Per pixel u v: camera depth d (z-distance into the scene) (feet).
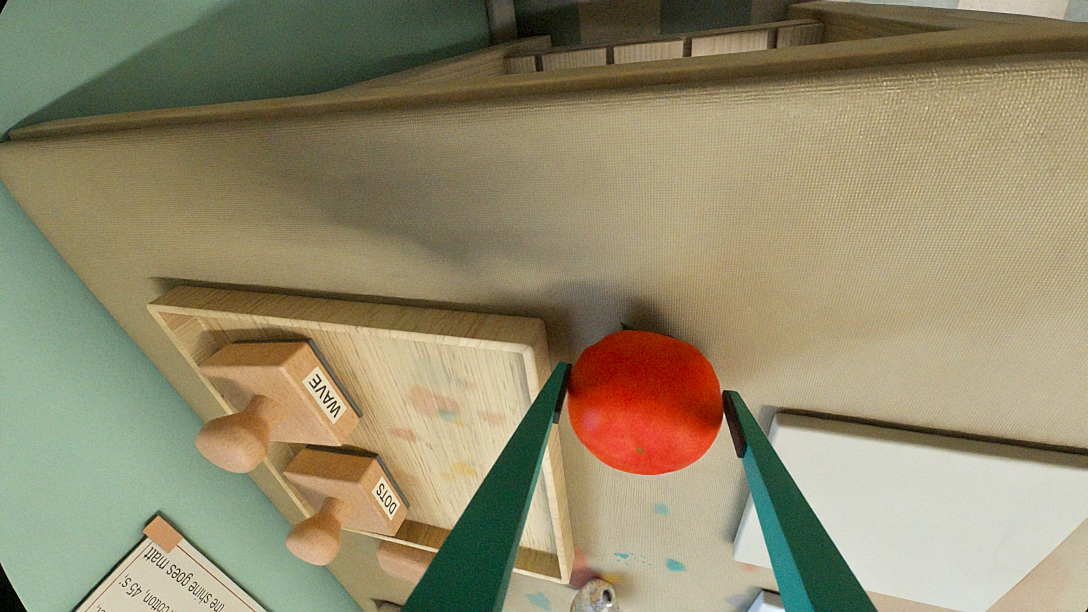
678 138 0.450
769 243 0.488
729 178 0.459
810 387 0.585
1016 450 0.542
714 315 0.559
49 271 0.873
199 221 0.703
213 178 0.643
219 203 0.668
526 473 0.378
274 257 0.706
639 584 1.029
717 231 0.495
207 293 0.775
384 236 0.623
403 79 1.477
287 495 1.267
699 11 2.725
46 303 0.870
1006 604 0.736
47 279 0.870
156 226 0.736
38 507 0.866
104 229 0.776
